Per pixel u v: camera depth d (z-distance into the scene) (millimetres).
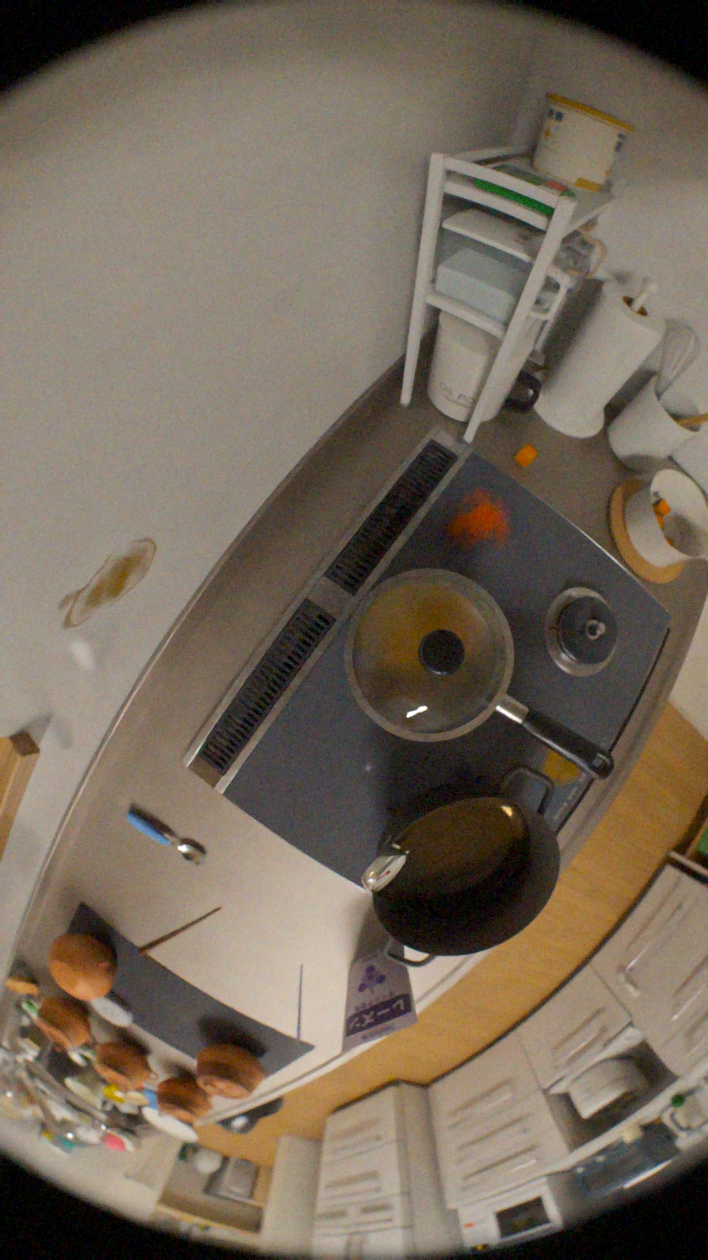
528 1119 489
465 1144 494
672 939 808
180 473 282
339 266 239
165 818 447
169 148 67
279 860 440
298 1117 959
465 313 311
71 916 419
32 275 77
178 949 417
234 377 256
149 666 423
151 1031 382
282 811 439
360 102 87
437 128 135
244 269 176
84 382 149
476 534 478
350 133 113
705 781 1224
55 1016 308
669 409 423
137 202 85
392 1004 305
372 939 423
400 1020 276
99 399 167
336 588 471
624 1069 498
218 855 441
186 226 119
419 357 506
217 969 413
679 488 436
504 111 129
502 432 509
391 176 173
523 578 471
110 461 208
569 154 136
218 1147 821
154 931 421
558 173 166
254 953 419
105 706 383
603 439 509
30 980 368
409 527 480
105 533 245
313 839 434
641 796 1231
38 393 128
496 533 478
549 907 1181
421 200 221
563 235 168
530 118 137
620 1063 540
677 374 335
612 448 503
